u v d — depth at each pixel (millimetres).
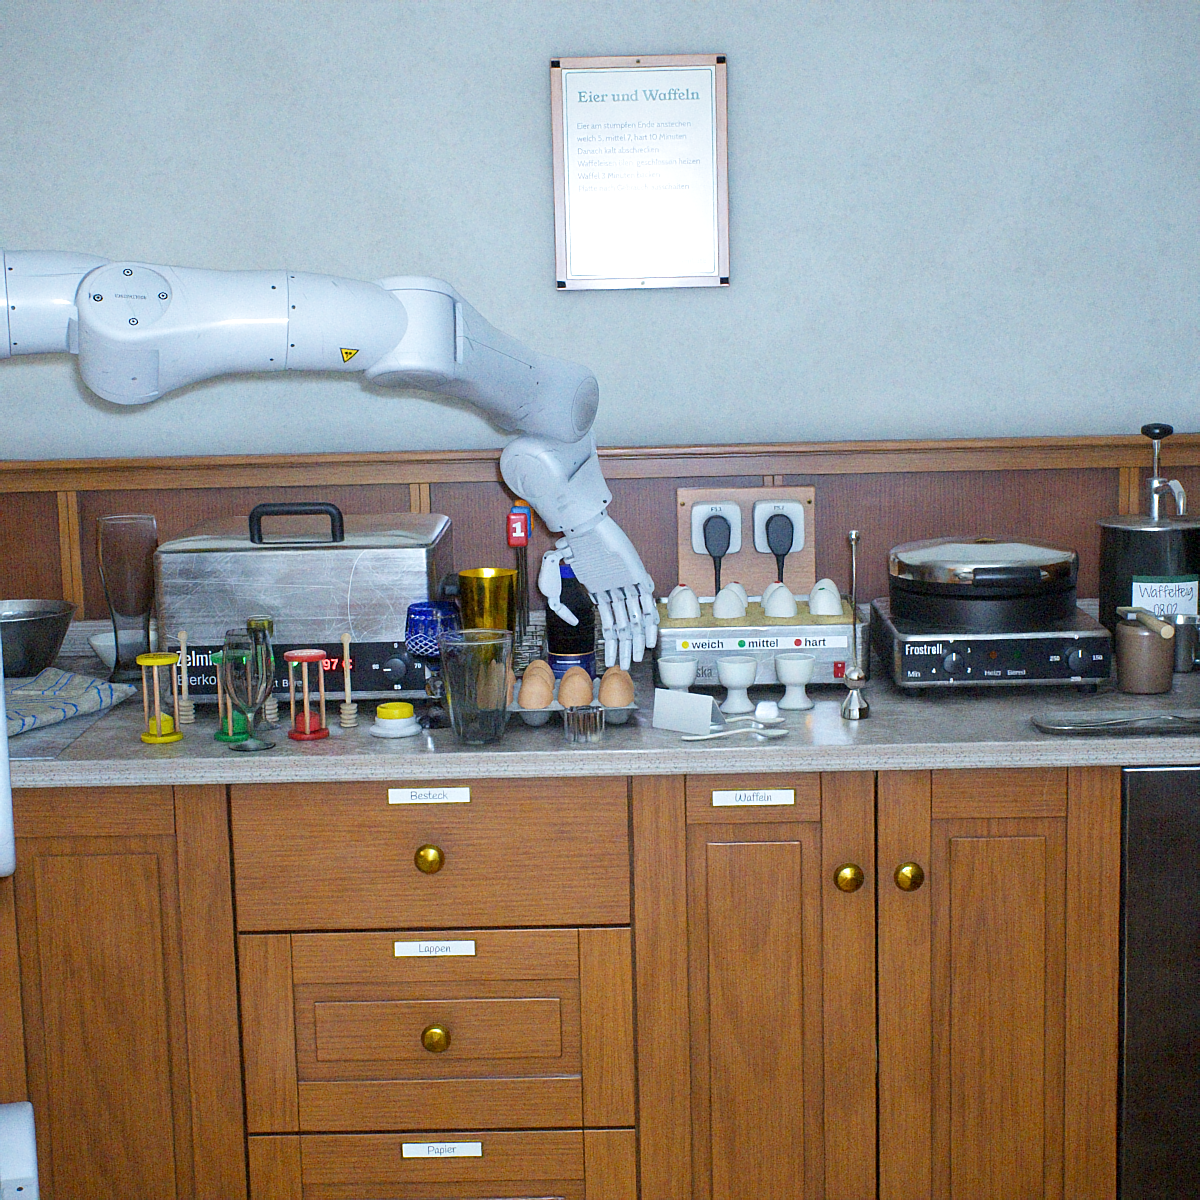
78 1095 2550
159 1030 2537
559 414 2322
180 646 2680
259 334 2015
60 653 3124
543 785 2483
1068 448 3074
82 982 2529
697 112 3028
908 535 3118
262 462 3079
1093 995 2514
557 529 2427
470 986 2529
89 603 3147
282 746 2514
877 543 3120
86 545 3134
